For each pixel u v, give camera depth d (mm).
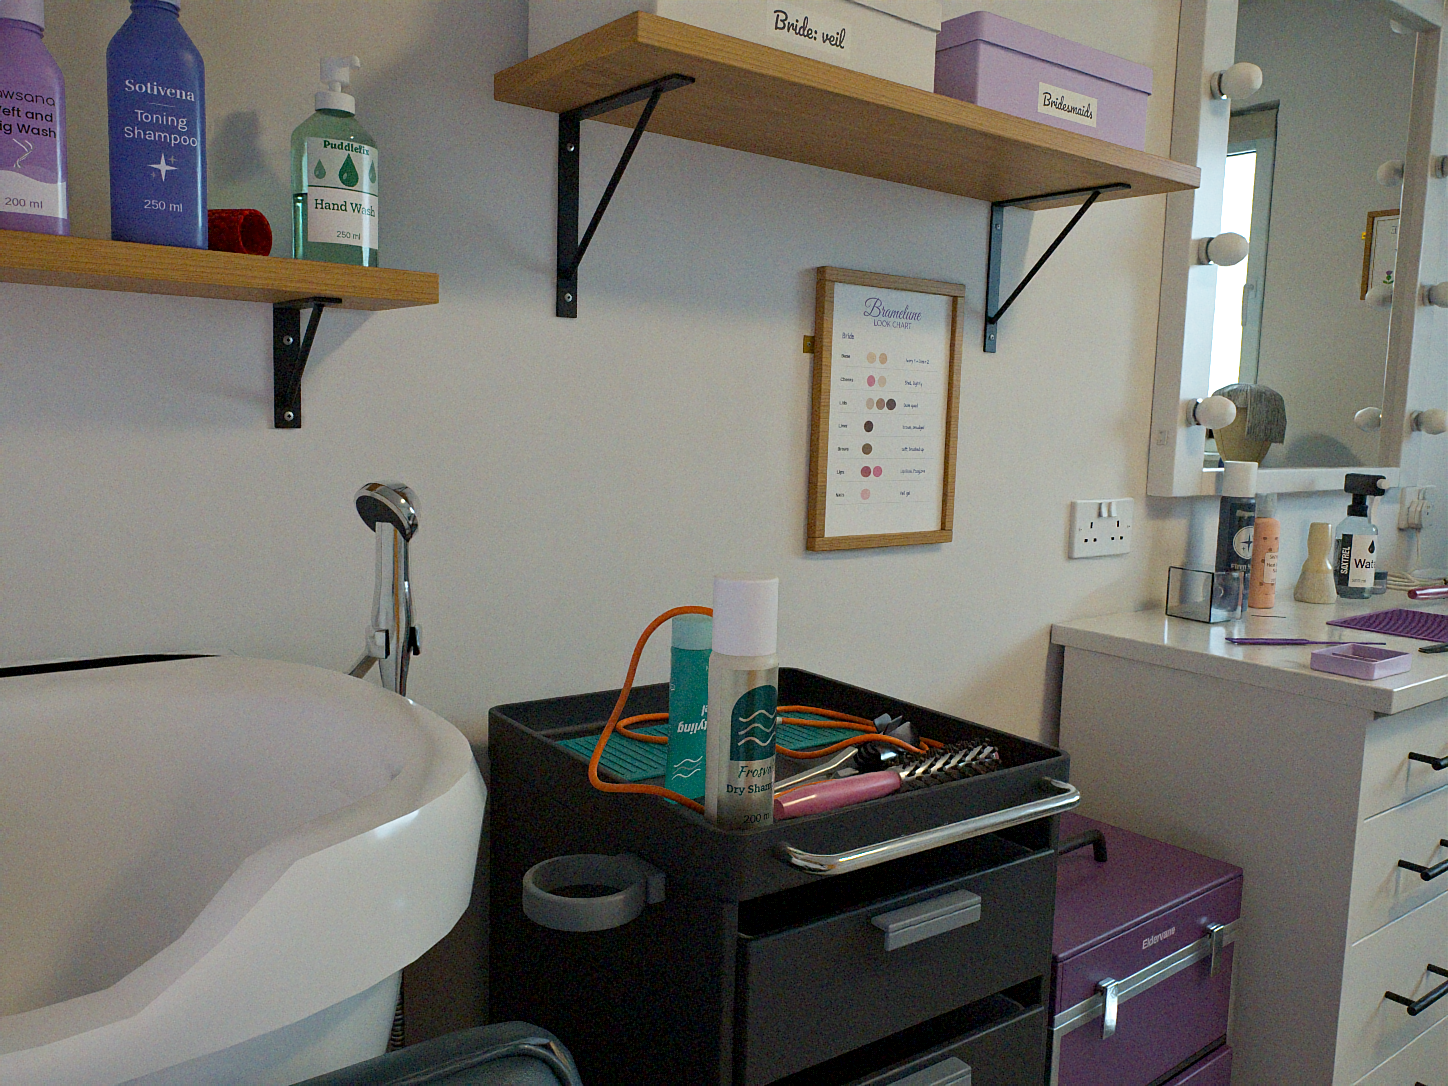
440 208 1058
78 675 824
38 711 788
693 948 826
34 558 890
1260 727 1460
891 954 886
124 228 808
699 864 805
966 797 914
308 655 1028
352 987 543
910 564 1494
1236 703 1484
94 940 802
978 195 1470
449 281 1071
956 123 1116
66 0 864
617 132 1162
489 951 1113
